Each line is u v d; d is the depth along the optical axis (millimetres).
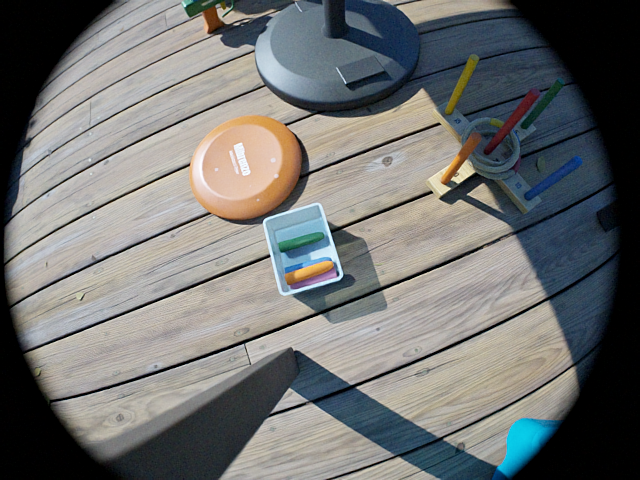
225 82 696
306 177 594
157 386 513
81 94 777
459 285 500
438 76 627
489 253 508
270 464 455
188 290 558
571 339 445
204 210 602
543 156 545
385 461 441
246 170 581
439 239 527
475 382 452
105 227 624
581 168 528
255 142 598
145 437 118
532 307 483
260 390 277
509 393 439
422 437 439
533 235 506
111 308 568
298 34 641
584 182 519
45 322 579
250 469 455
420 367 471
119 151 687
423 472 423
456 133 564
